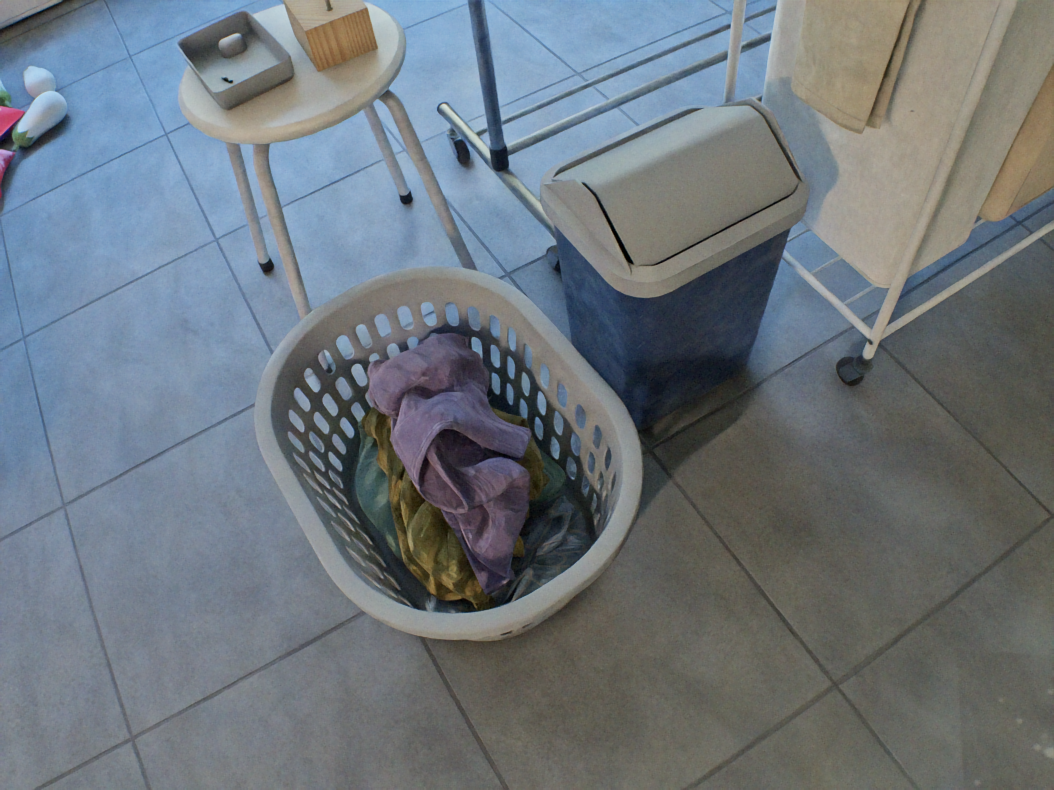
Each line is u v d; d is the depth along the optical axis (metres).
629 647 1.025
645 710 0.979
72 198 1.655
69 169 1.715
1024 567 1.018
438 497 0.941
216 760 0.990
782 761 0.925
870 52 0.796
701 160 0.903
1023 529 1.048
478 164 1.562
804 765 0.920
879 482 1.113
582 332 1.146
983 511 1.070
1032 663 0.948
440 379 1.033
